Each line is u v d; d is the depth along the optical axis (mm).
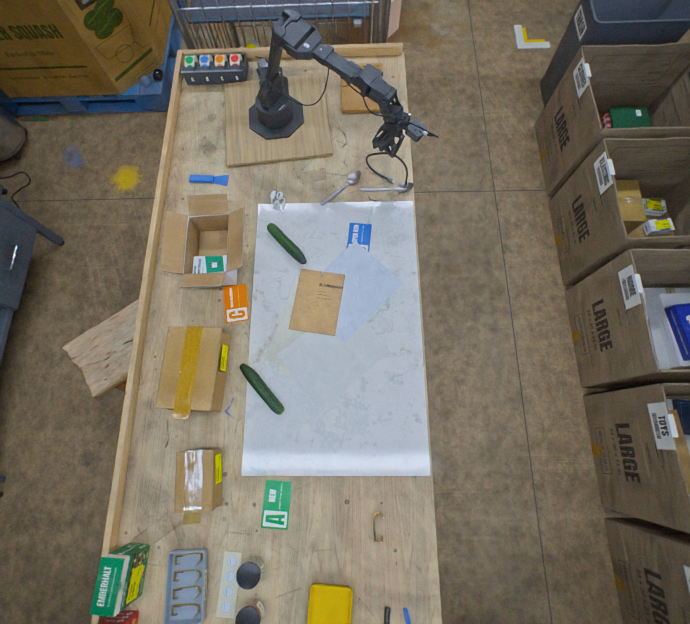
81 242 2379
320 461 1168
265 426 1202
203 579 1063
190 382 1152
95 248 2365
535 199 2370
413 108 2593
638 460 1635
